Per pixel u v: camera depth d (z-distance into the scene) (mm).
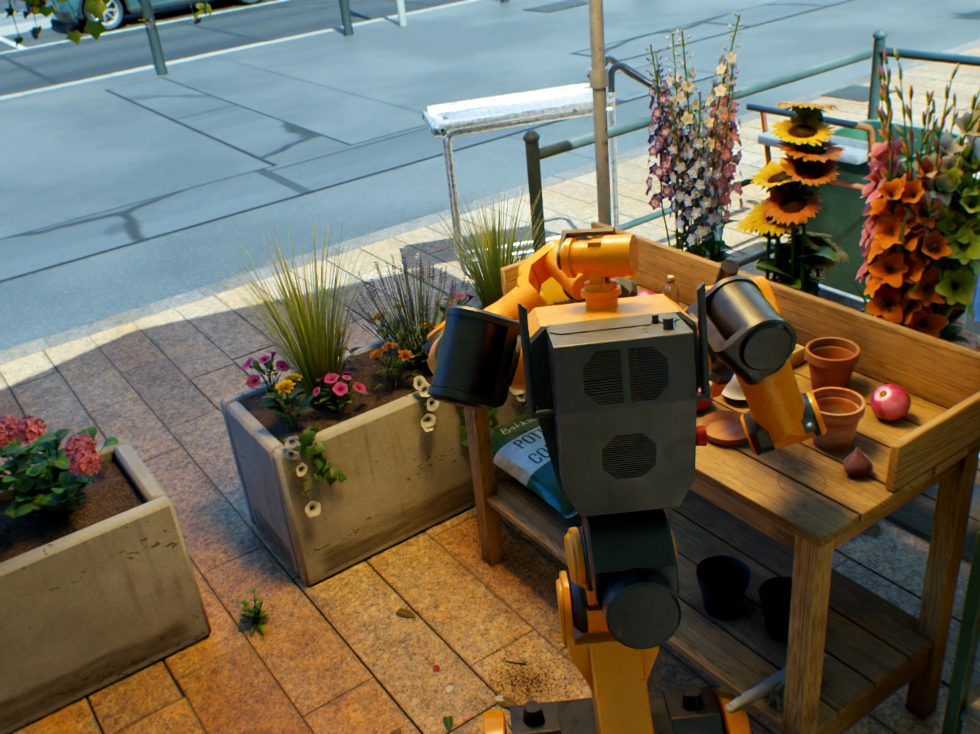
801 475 1862
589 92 4302
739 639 2254
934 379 2008
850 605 2311
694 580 2443
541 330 1479
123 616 2628
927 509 2326
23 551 2517
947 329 2216
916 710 2307
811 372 2103
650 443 1427
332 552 2956
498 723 2175
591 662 1949
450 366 1516
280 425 2889
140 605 2645
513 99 4336
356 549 3005
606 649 1953
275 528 3024
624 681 1931
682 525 2638
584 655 1964
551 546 2618
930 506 2334
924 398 2045
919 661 2197
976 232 2059
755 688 2032
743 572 2322
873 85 4328
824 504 1778
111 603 2594
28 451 2616
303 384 2931
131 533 2555
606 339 1375
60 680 2588
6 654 2476
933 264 2088
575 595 1926
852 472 1823
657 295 1596
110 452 2873
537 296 1839
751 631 2271
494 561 2951
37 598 2470
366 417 2865
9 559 2433
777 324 1459
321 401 2842
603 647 1955
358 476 2910
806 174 2287
